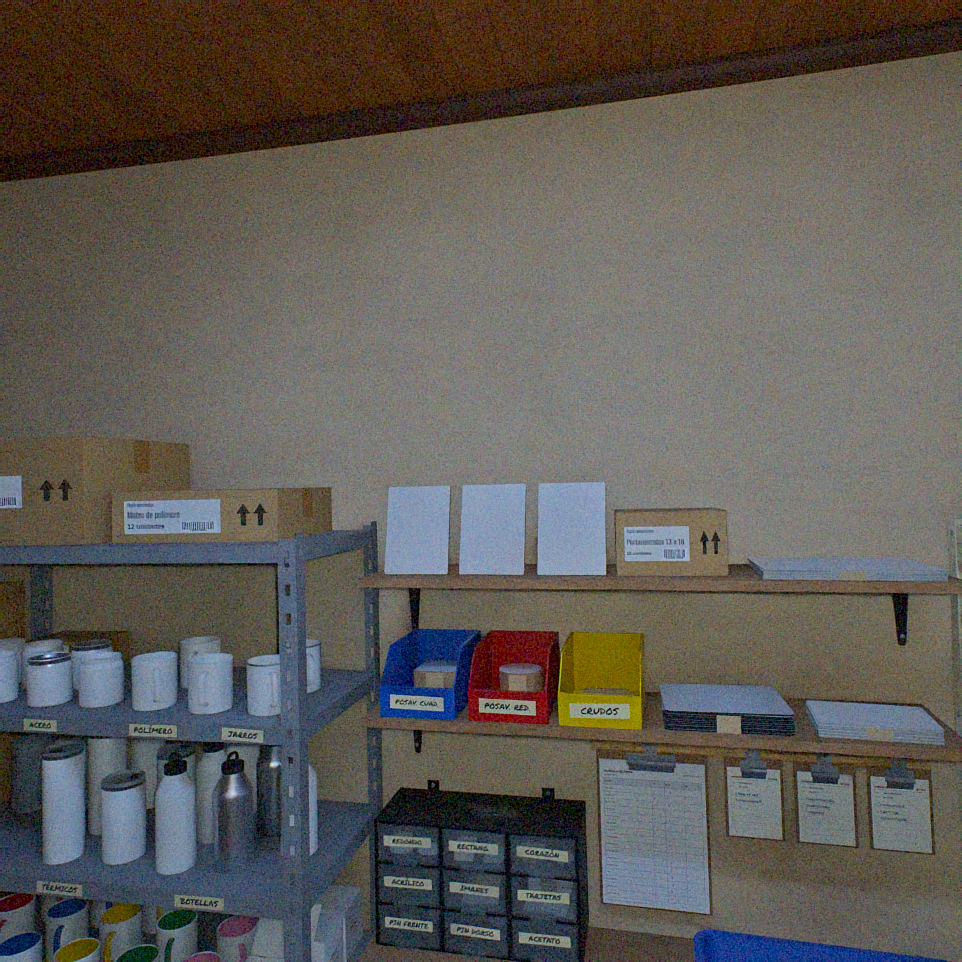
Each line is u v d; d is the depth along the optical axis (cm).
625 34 144.2
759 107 152.9
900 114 147.1
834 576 127.0
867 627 147.9
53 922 160.1
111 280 187.0
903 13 140.9
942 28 143.6
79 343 189.0
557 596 161.7
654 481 157.2
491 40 144.9
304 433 175.2
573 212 161.2
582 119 160.9
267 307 177.4
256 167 178.2
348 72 154.8
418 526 149.1
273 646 176.6
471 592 165.9
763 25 142.9
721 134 154.5
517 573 142.1
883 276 147.6
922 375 146.0
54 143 184.1
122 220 186.3
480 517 146.7
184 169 182.5
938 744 123.6
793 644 150.9
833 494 149.4
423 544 148.0
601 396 159.7
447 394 167.4
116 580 186.3
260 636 177.4
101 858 147.4
